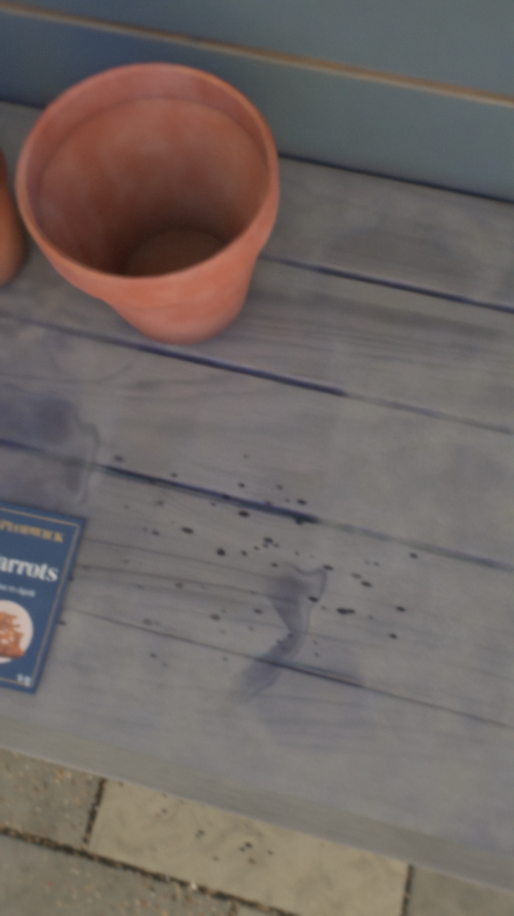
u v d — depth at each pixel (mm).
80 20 484
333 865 1182
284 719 434
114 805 1213
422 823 416
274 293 522
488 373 501
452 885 1171
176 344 507
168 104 433
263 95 506
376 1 411
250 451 485
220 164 458
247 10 440
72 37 498
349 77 470
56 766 1234
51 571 460
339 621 451
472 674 440
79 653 447
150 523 471
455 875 408
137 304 389
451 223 538
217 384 501
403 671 441
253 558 463
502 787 421
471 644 445
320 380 501
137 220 506
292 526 469
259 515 472
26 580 458
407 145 519
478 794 420
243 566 462
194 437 489
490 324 512
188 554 465
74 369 506
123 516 473
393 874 1177
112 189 470
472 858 410
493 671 441
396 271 526
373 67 458
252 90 504
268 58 473
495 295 519
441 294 525
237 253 377
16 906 1171
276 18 440
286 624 451
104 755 429
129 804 1213
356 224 539
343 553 464
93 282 374
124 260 516
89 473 482
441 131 497
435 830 415
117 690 440
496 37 414
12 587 457
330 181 551
